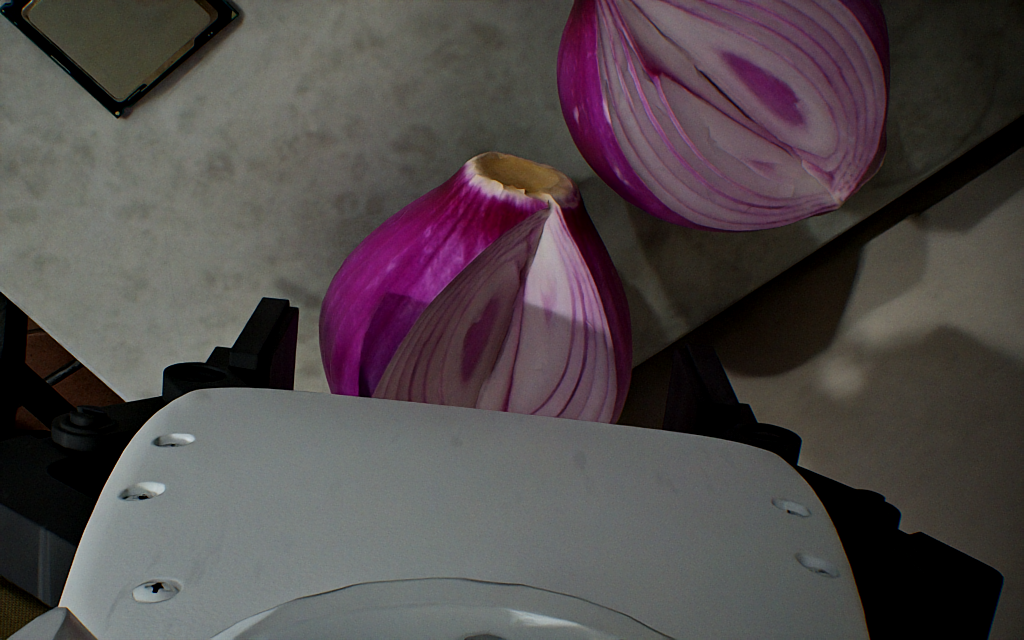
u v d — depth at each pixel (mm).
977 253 355
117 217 347
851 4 266
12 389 896
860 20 267
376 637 124
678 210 289
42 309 361
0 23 314
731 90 295
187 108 331
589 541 167
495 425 209
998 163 369
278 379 268
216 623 145
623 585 157
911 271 367
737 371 386
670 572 162
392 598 124
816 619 158
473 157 316
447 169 347
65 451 232
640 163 285
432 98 336
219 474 183
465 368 328
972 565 214
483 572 156
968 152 379
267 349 259
